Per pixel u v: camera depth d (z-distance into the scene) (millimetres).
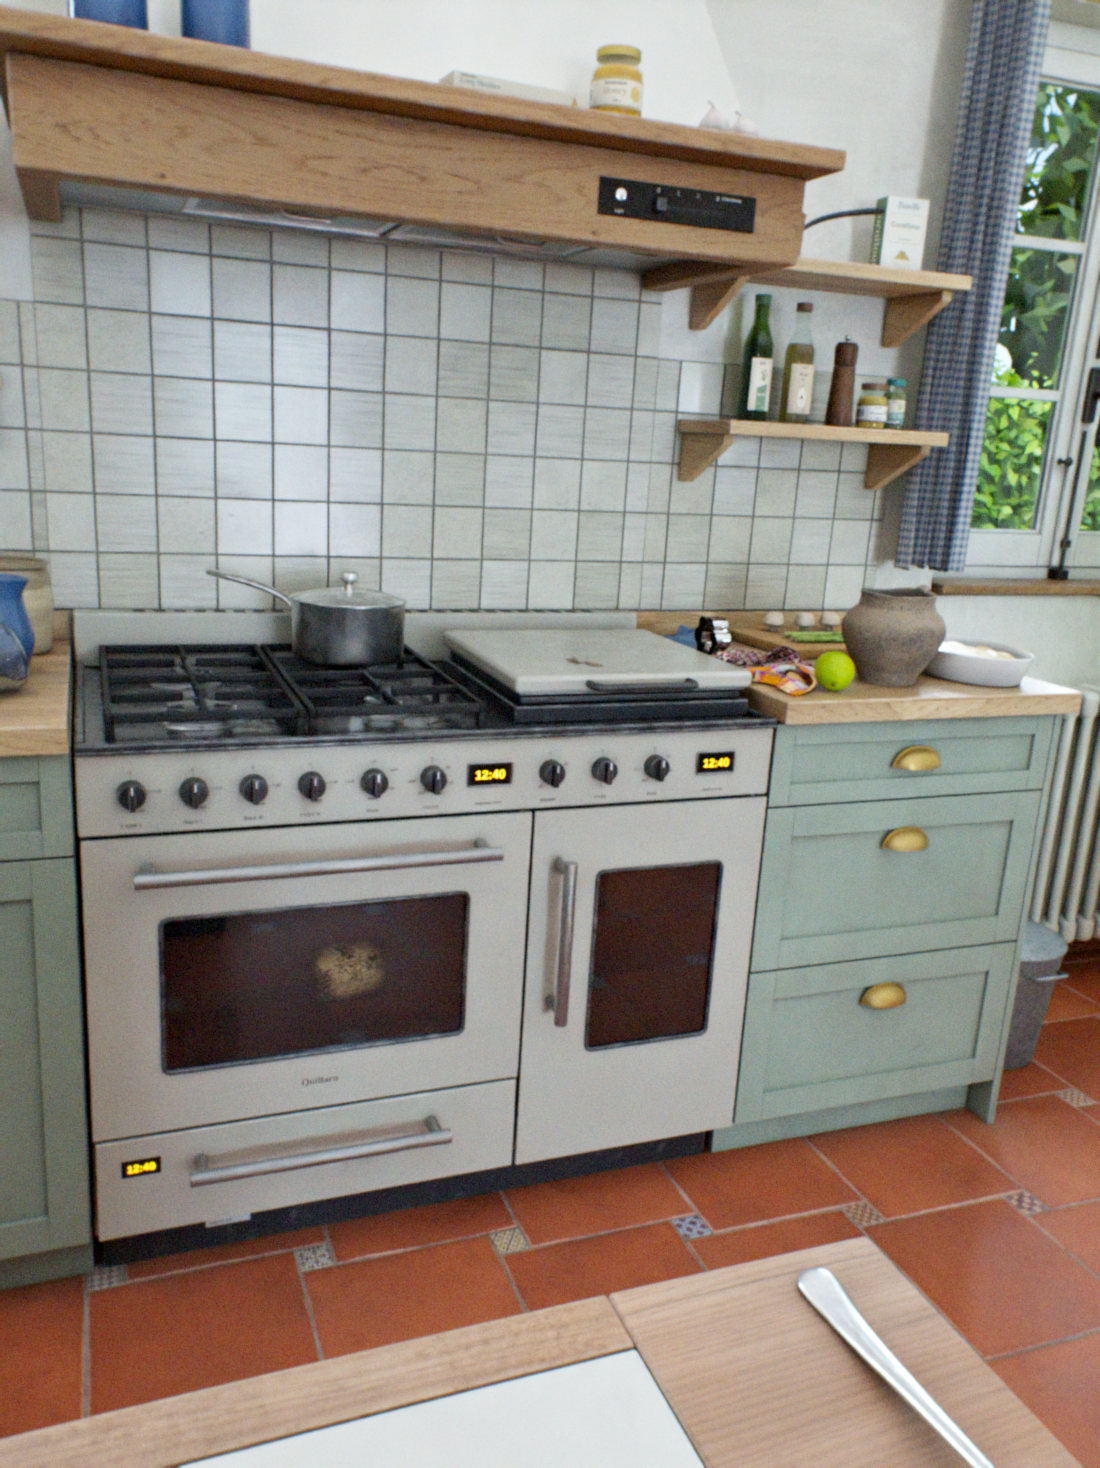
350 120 1631
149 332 2053
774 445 2540
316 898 1759
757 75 2329
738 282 2233
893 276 2289
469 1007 1903
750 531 2574
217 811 1676
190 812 1662
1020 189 2496
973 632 2877
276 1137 1839
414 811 1784
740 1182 2179
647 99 1858
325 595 2032
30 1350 1710
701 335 2427
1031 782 2218
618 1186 2146
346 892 1774
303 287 2121
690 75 1883
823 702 1973
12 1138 1703
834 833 2084
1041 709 2147
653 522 2485
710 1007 2079
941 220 2555
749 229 1874
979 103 2398
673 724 1896
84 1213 1763
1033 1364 1794
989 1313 1892
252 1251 1929
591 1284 1898
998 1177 2245
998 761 2186
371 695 1903
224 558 2192
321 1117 1858
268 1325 1777
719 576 2574
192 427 2114
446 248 2202
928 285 2323
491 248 2174
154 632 2119
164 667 2130
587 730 1843
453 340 2244
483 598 2393
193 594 2189
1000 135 2449
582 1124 2045
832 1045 2222
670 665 2010
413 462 2271
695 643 2408
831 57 2374
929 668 2241
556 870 1895
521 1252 1961
